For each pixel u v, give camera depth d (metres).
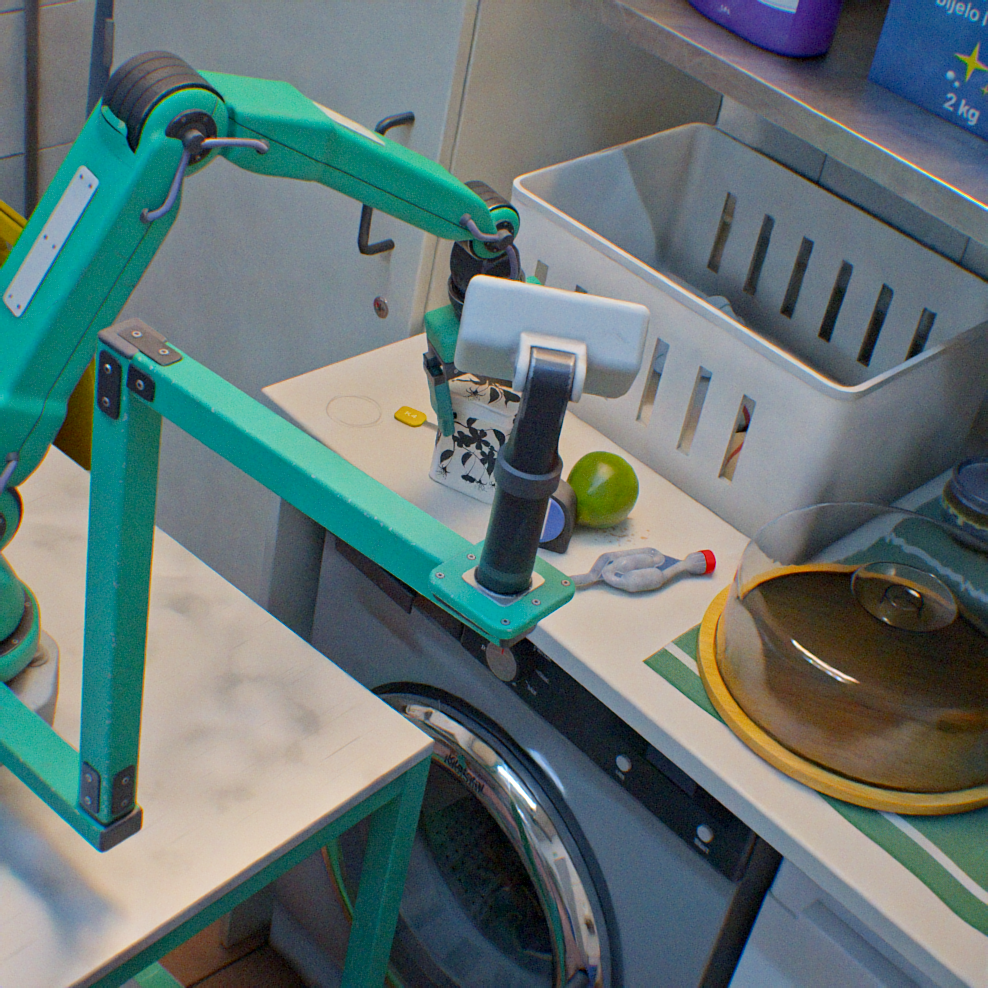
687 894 1.678
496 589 0.942
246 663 1.602
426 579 0.972
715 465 1.751
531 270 1.845
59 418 1.328
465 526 1.693
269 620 1.652
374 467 1.742
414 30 1.794
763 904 1.634
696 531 1.747
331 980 2.260
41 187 2.989
